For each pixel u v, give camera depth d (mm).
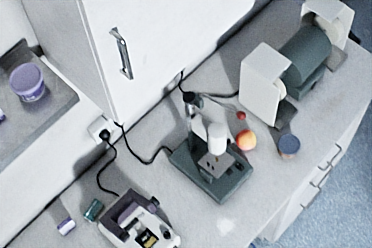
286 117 1920
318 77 1962
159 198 1797
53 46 1166
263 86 1750
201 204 1780
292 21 2164
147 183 1827
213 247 1702
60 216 1776
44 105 1153
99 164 1871
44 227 1757
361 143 2869
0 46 1159
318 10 1852
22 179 1578
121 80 1087
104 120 1713
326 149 1861
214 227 1737
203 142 1853
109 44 972
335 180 2766
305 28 1875
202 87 2016
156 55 1136
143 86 1177
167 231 1643
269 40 2117
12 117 1141
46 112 1143
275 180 1811
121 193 1812
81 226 1756
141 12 988
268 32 2138
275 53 1760
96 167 1866
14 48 1203
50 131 1547
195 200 1788
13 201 1610
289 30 2140
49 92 1170
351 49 2081
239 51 2094
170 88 2011
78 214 1778
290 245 2601
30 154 1533
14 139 1113
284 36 2125
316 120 1922
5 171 1478
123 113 1181
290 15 2181
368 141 2873
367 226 2623
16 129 1125
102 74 1033
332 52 2061
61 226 1695
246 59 1752
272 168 1834
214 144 1587
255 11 2185
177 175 1838
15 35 1179
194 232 1731
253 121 1932
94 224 1758
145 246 1627
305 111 1943
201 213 1764
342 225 2636
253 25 2160
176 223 1749
